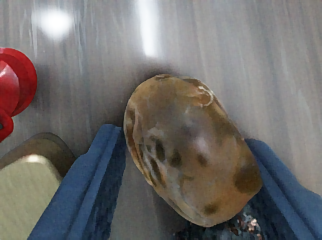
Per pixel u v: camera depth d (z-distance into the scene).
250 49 0.091
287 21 0.092
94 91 0.091
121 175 0.072
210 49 0.091
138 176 0.087
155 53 0.092
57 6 0.095
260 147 0.061
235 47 0.091
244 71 0.090
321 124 0.087
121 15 0.094
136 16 0.094
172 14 0.094
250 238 0.068
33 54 0.093
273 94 0.089
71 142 0.089
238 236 0.069
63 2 0.095
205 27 0.093
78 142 0.089
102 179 0.054
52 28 0.094
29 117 0.090
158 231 0.084
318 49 0.090
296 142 0.087
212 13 0.093
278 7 0.093
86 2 0.095
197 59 0.091
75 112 0.090
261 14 0.093
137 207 0.086
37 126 0.090
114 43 0.093
